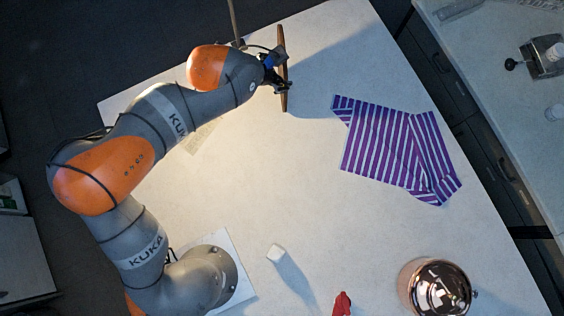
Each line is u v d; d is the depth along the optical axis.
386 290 1.239
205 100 0.724
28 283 1.791
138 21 2.465
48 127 2.294
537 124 1.344
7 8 2.513
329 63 1.432
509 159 1.388
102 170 0.572
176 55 2.401
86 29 2.456
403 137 1.360
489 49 1.416
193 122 0.725
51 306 2.040
